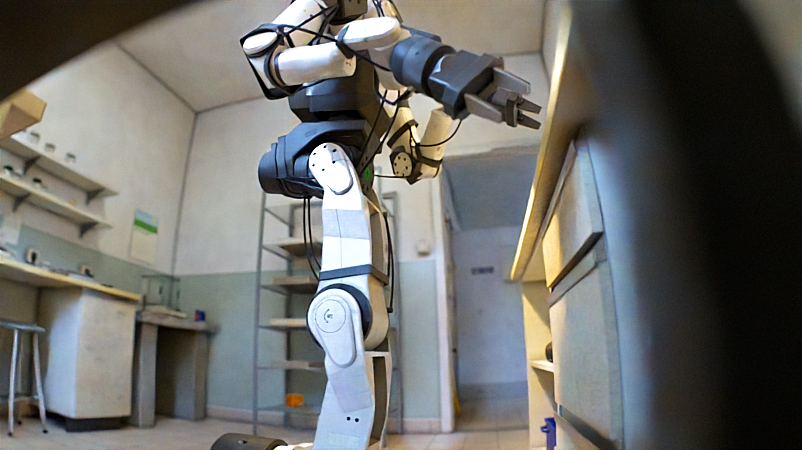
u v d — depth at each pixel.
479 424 2.932
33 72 0.190
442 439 2.467
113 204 2.980
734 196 0.057
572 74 0.474
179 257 3.659
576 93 0.512
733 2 0.066
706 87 0.063
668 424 0.064
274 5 2.853
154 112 3.513
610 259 0.516
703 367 0.053
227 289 3.425
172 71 3.473
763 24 0.063
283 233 3.448
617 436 0.446
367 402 0.770
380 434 0.835
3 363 1.843
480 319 4.797
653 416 0.072
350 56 0.676
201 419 2.963
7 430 1.516
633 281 0.087
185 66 3.429
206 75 3.587
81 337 1.990
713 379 0.050
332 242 0.901
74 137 2.599
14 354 1.618
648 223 0.076
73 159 2.411
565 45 0.428
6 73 0.184
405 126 1.236
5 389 1.814
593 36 0.094
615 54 0.081
